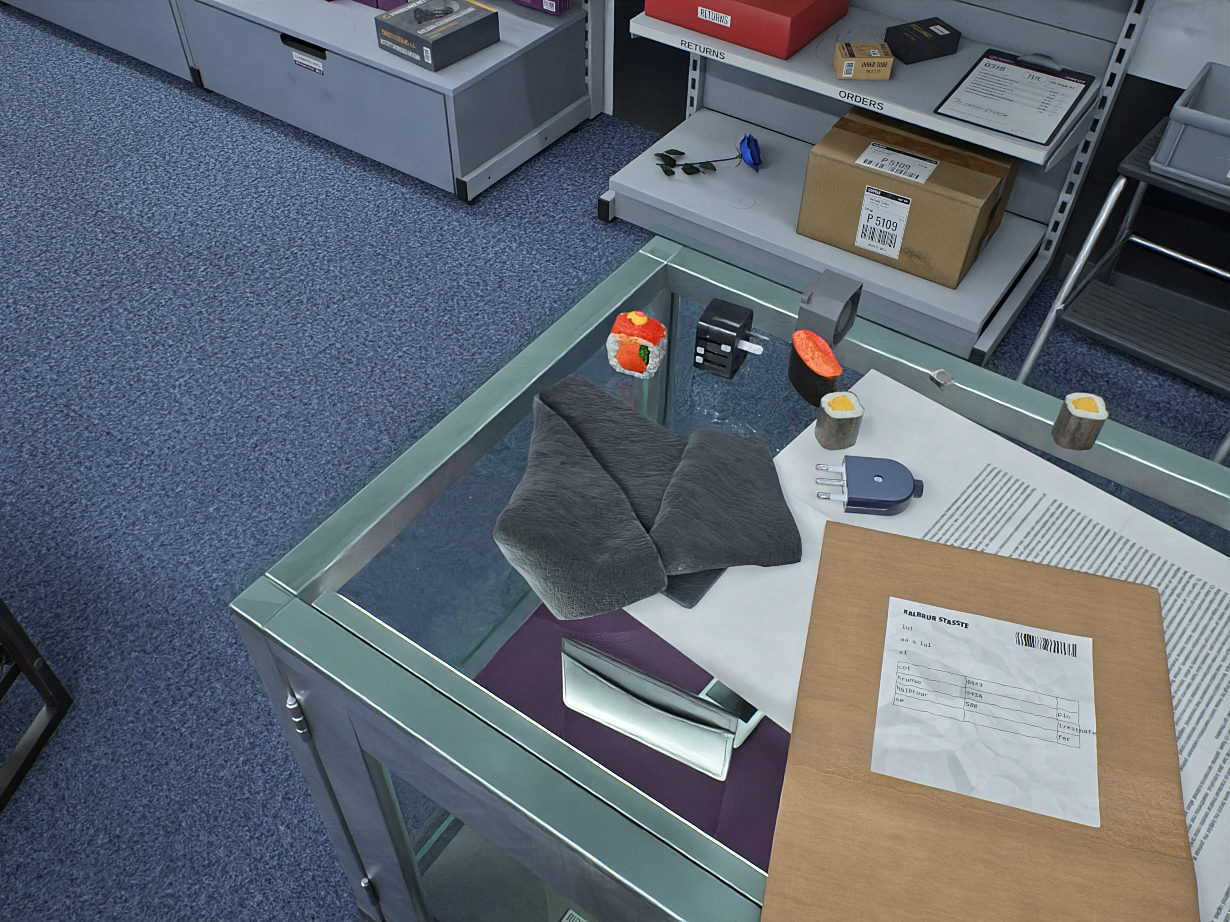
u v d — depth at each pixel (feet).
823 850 1.779
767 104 8.695
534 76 8.830
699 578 2.167
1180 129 6.121
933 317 7.403
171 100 9.969
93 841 5.061
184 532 6.374
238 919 4.819
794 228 7.848
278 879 4.947
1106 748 1.915
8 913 4.825
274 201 8.826
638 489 2.296
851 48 6.954
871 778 1.863
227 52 9.400
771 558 2.180
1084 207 7.780
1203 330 6.553
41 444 6.864
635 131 9.680
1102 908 1.715
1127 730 1.941
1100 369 7.494
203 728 5.478
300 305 7.882
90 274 8.110
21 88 10.093
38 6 10.813
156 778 5.285
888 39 7.203
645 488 2.304
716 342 2.598
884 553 2.220
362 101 8.722
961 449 2.449
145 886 4.917
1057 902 1.723
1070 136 6.714
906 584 2.165
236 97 9.742
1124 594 2.154
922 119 6.716
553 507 2.142
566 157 9.357
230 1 9.047
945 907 1.718
